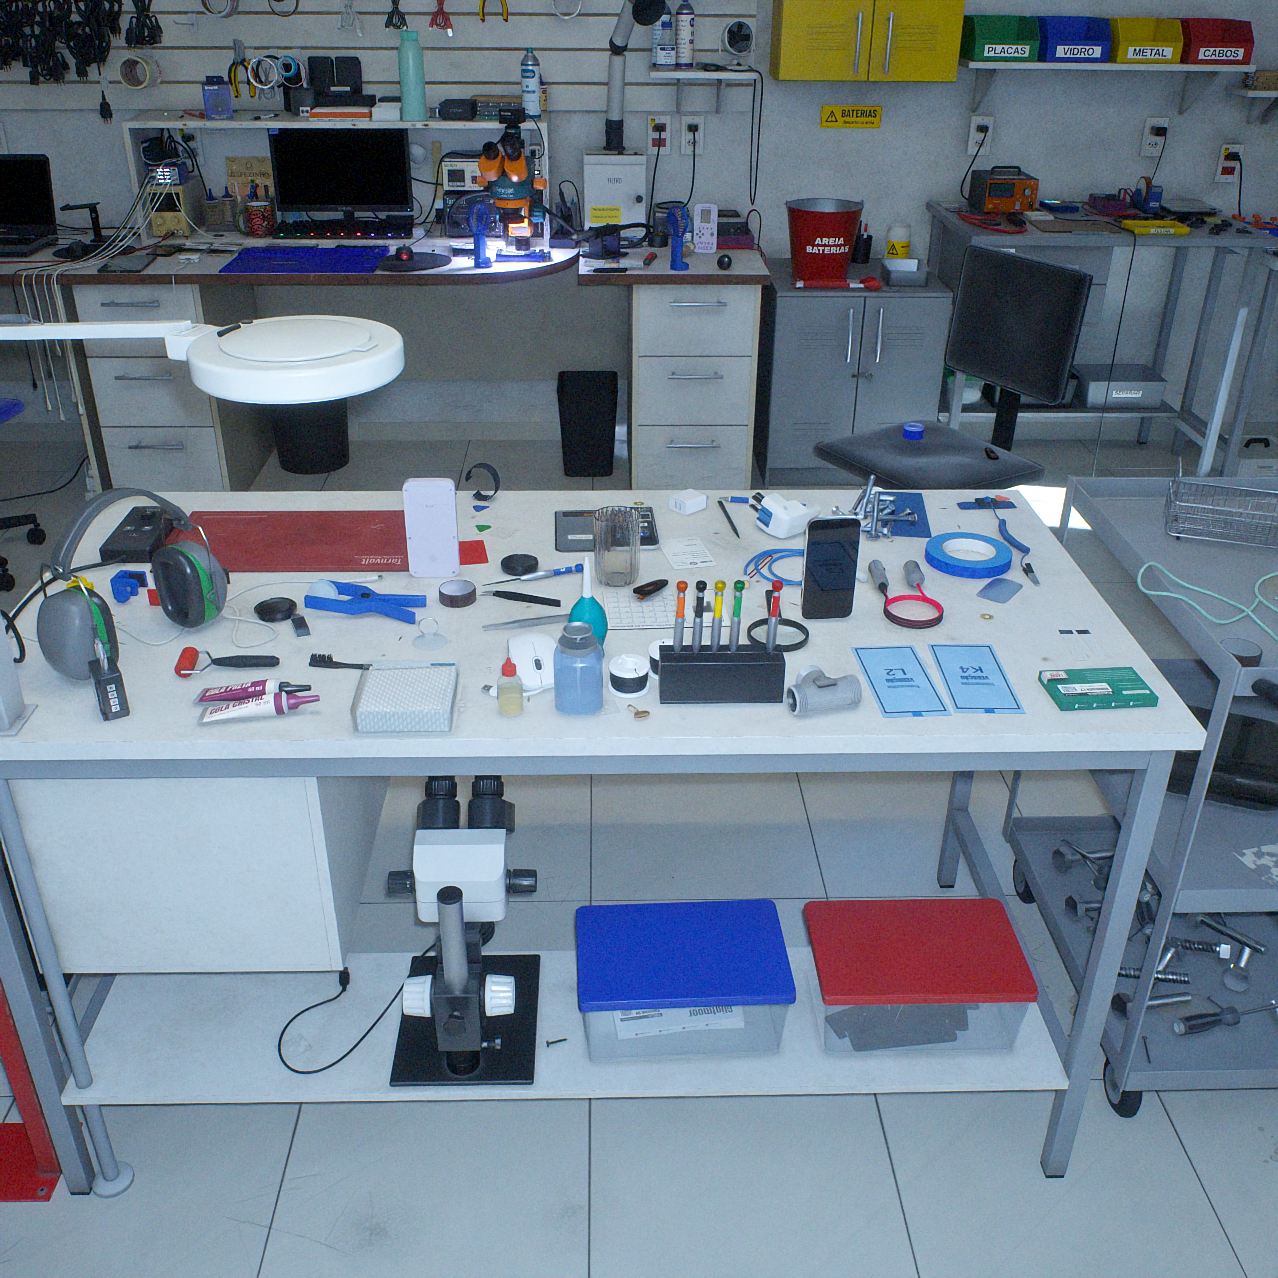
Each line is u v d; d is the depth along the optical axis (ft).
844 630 5.488
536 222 12.724
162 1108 6.442
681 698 4.930
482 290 14.088
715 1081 5.777
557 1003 6.197
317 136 13.040
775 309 12.960
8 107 13.211
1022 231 12.433
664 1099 6.527
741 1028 6.063
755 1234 5.841
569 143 13.604
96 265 12.193
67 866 5.174
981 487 10.069
